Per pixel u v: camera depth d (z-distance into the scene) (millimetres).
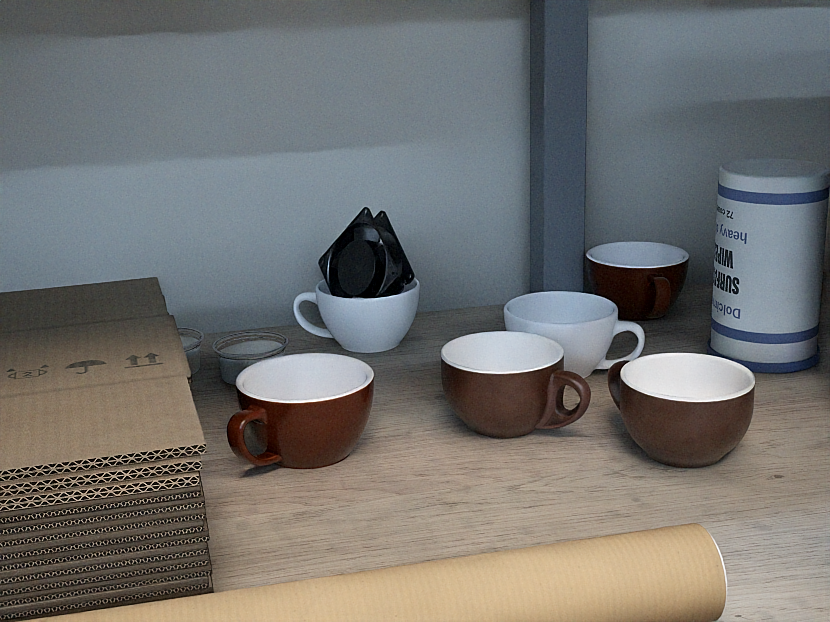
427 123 1309
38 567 705
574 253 1310
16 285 1253
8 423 756
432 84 1298
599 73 1341
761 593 743
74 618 630
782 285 1093
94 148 1232
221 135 1259
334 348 1223
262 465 918
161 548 723
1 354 888
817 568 770
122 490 703
